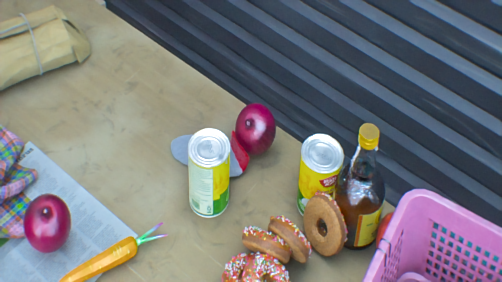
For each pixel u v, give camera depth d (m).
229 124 1.385
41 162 1.301
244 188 1.284
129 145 1.338
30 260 1.165
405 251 1.033
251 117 1.291
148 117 1.388
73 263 1.165
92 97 1.416
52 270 1.154
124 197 1.258
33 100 1.403
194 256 1.185
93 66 1.475
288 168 1.319
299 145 1.358
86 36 1.536
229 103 1.423
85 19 1.574
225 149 1.198
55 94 1.417
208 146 1.201
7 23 1.428
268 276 1.117
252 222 1.235
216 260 1.182
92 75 1.458
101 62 1.485
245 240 1.139
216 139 1.212
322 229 1.200
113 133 1.356
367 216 1.151
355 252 1.205
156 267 1.167
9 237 1.178
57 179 1.277
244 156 1.293
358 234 1.174
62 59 1.441
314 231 1.190
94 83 1.443
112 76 1.458
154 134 1.359
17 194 1.247
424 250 1.033
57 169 1.292
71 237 1.198
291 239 1.121
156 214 1.237
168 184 1.282
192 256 1.184
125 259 1.158
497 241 0.961
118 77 1.457
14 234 1.190
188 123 1.382
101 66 1.477
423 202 0.998
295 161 1.331
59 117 1.377
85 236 1.200
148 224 1.223
